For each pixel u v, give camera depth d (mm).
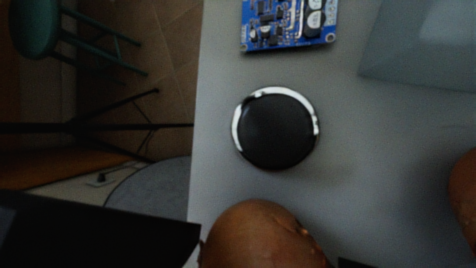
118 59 811
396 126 91
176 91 933
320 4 85
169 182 629
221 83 122
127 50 1028
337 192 102
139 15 981
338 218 103
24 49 598
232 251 63
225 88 121
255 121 83
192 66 892
